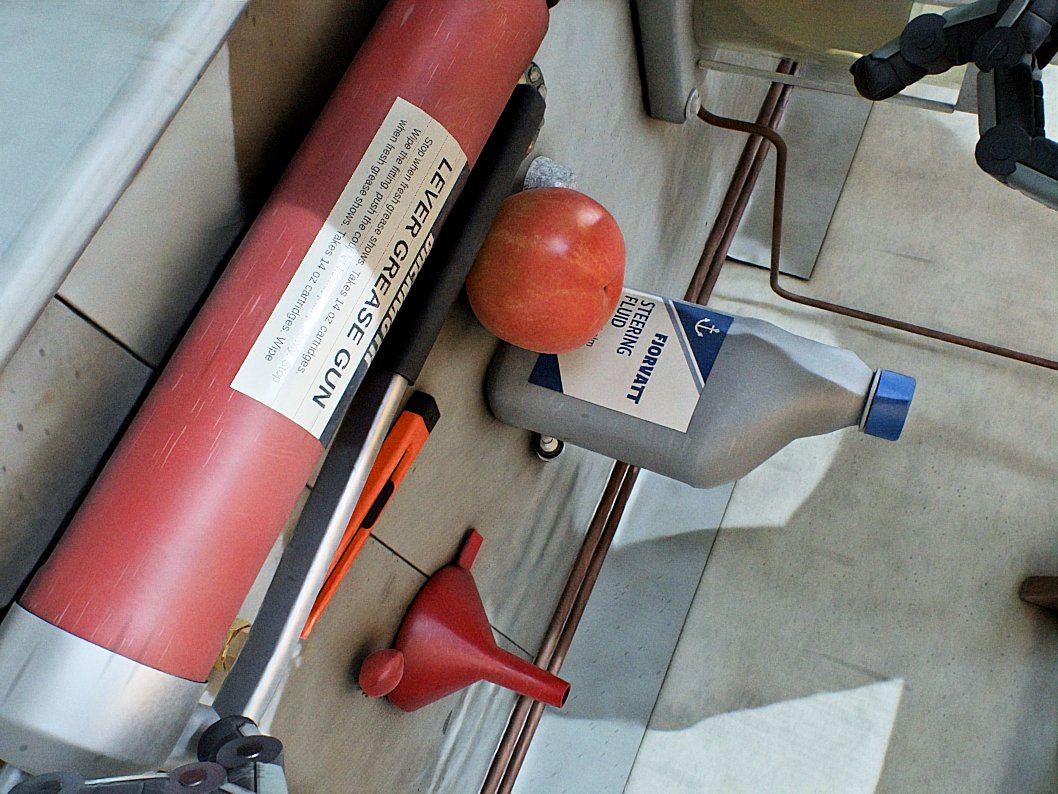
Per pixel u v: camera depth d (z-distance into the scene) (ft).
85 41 0.800
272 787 0.804
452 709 2.152
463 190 1.178
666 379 1.662
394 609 1.683
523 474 2.125
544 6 1.115
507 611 2.323
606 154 2.007
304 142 1.014
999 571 2.608
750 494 2.842
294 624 1.021
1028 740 2.421
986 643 2.538
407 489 1.586
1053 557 2.596
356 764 1.732
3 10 0.842
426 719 2.010
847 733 2.512
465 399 1.699
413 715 1.930
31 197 0.732
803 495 2.809
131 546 0.826
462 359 1.636
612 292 1.518
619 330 1.734
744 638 2.668
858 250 3.120
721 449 1.599
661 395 1.647
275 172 1.035
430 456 1.632
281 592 1.041
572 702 2.665
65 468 0.883
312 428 0.924
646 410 1.641
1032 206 3.061
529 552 2.347
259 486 0.883
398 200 0.975
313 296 0.920
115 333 0.891
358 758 1.732
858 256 3.111
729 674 2.635
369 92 0.999
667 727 2.609
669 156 2.460
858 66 1.166
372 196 0.961
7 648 0.801
